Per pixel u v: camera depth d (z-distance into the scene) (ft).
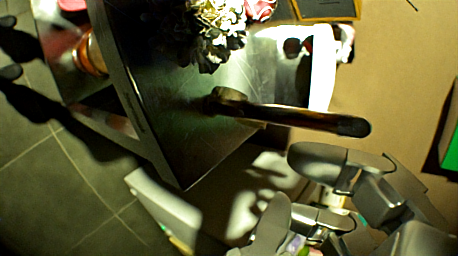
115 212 3.419
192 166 0.789
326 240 0.394
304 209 0.451
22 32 1.709
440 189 2.119
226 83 0.845
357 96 2.391
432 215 0.195
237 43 0.665
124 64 0.519
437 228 0.174
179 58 0.548
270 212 0.338
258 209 2.425
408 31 1.582
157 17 0.467
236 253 0.264
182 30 0.488
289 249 2.147
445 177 2.003
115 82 0.614
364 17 1.808
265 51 1.017
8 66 1.655
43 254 2.231
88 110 1.588
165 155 0.687
